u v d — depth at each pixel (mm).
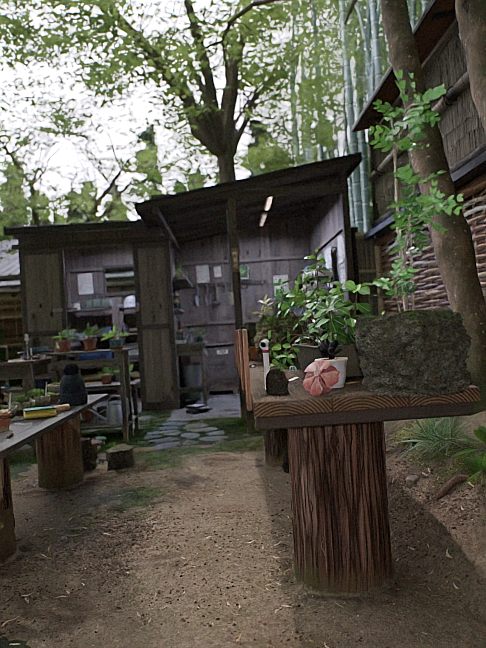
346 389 1522
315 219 7047
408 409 1411
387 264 4930
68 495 2893
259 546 2066
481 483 1931
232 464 3370
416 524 1972
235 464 3365
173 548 2101
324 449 1663
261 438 4109
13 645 1467
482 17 2291
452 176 3113
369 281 5239
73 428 3094
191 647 1420
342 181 5205
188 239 7180
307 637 1435
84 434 4677
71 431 3077
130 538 2256
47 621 1594
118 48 4704
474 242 3201
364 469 1658
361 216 9604
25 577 1907
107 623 1563
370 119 4871
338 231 5583
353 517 1645
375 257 5124
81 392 3001
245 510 2493
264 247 7636
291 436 1745
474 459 1993
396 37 3240
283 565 1885
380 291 5097
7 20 6501
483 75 2262
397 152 4349
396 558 1861
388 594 1634
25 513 2632
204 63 5475
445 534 1818
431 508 2008
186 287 7061
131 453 3479
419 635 1404
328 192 5188
